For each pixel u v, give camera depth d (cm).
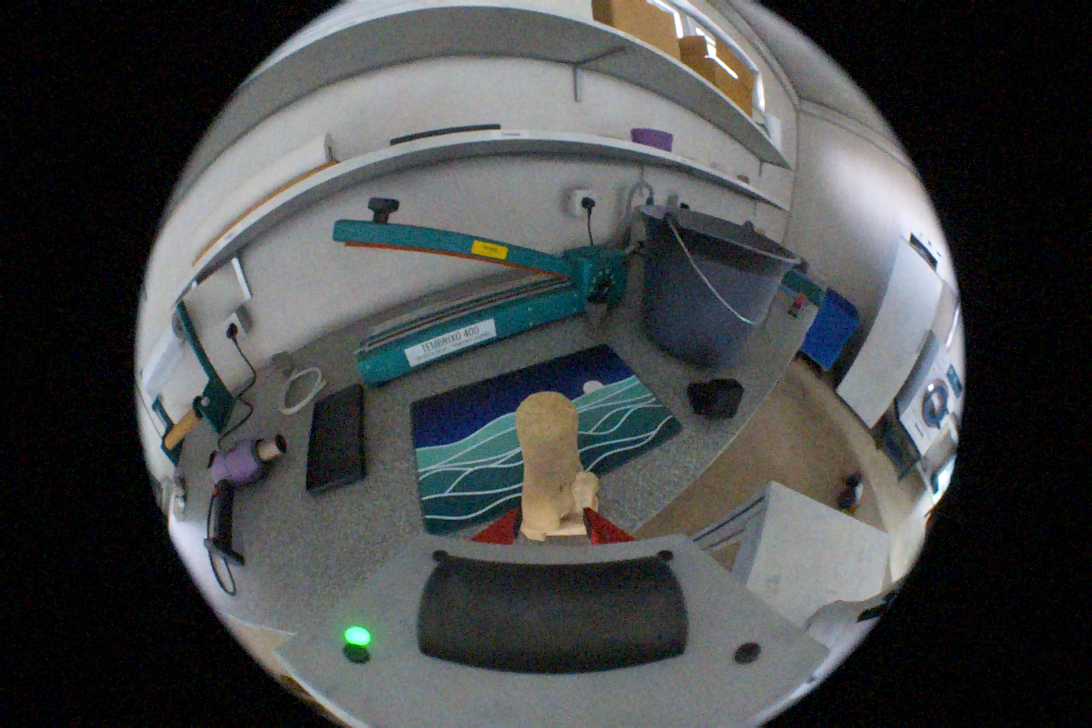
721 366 40.4
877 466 72.6
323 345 50.3
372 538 20.8
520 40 25.2
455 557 5.1
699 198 95.6
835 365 168.4
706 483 108.9
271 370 43.6
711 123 69.5
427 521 23.2
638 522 23.4
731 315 32.5
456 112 40.0
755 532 20.8
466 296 61.5
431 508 24.5
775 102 66.8
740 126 58.1
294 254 38.4
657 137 49.4
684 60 35.6
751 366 40.9
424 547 7.4
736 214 117.7
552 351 45.2
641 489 26.3
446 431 32.6
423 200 51.2
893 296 58.6
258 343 40.9
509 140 33.6
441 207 54.7
